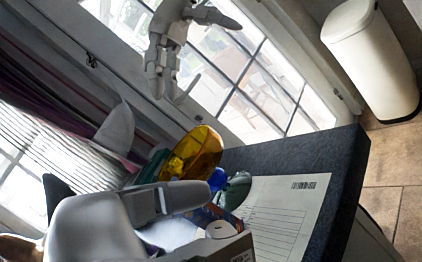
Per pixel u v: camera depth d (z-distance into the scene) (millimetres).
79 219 84
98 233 78
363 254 303
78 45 708
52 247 70
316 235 224
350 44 1024
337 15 1111
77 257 66
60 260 65
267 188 329
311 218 242
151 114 818
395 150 1151
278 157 356
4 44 500
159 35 353
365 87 1176
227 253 105
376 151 1250
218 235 122
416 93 1126
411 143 1092
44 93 492
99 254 69
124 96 775
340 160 262
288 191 295
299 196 276
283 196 296
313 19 1380
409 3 201
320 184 263
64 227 78
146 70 365
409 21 1075
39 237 673
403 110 1153
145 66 361
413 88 1107
